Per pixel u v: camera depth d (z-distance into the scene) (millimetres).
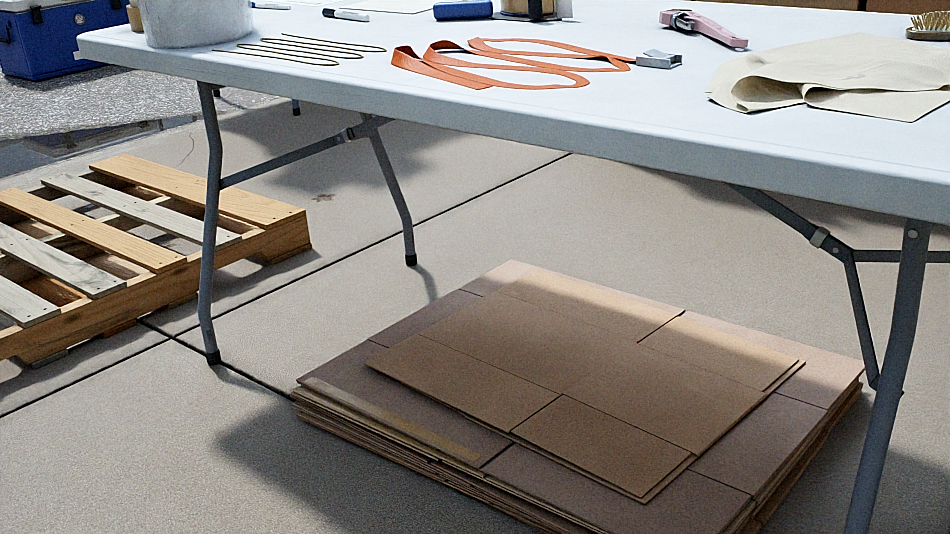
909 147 954
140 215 2723
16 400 2061
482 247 2647
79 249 2710
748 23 1568
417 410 1775
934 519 1524
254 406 1973
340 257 2652
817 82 1145
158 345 2248
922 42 1362
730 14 1649
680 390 1751
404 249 2672
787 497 1597
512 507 1580
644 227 2697
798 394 1737
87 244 2725
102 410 2000
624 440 1623
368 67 1462
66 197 3291
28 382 2130
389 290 2436
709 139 1022
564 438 1637
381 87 1344
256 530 1613
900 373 1125
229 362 2150
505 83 1307
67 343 2231
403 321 2106
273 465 1780
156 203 2861
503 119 1205
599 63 1380
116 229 2633
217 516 1654
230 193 2844
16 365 2206
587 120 1121
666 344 1902
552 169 3209
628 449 1600
